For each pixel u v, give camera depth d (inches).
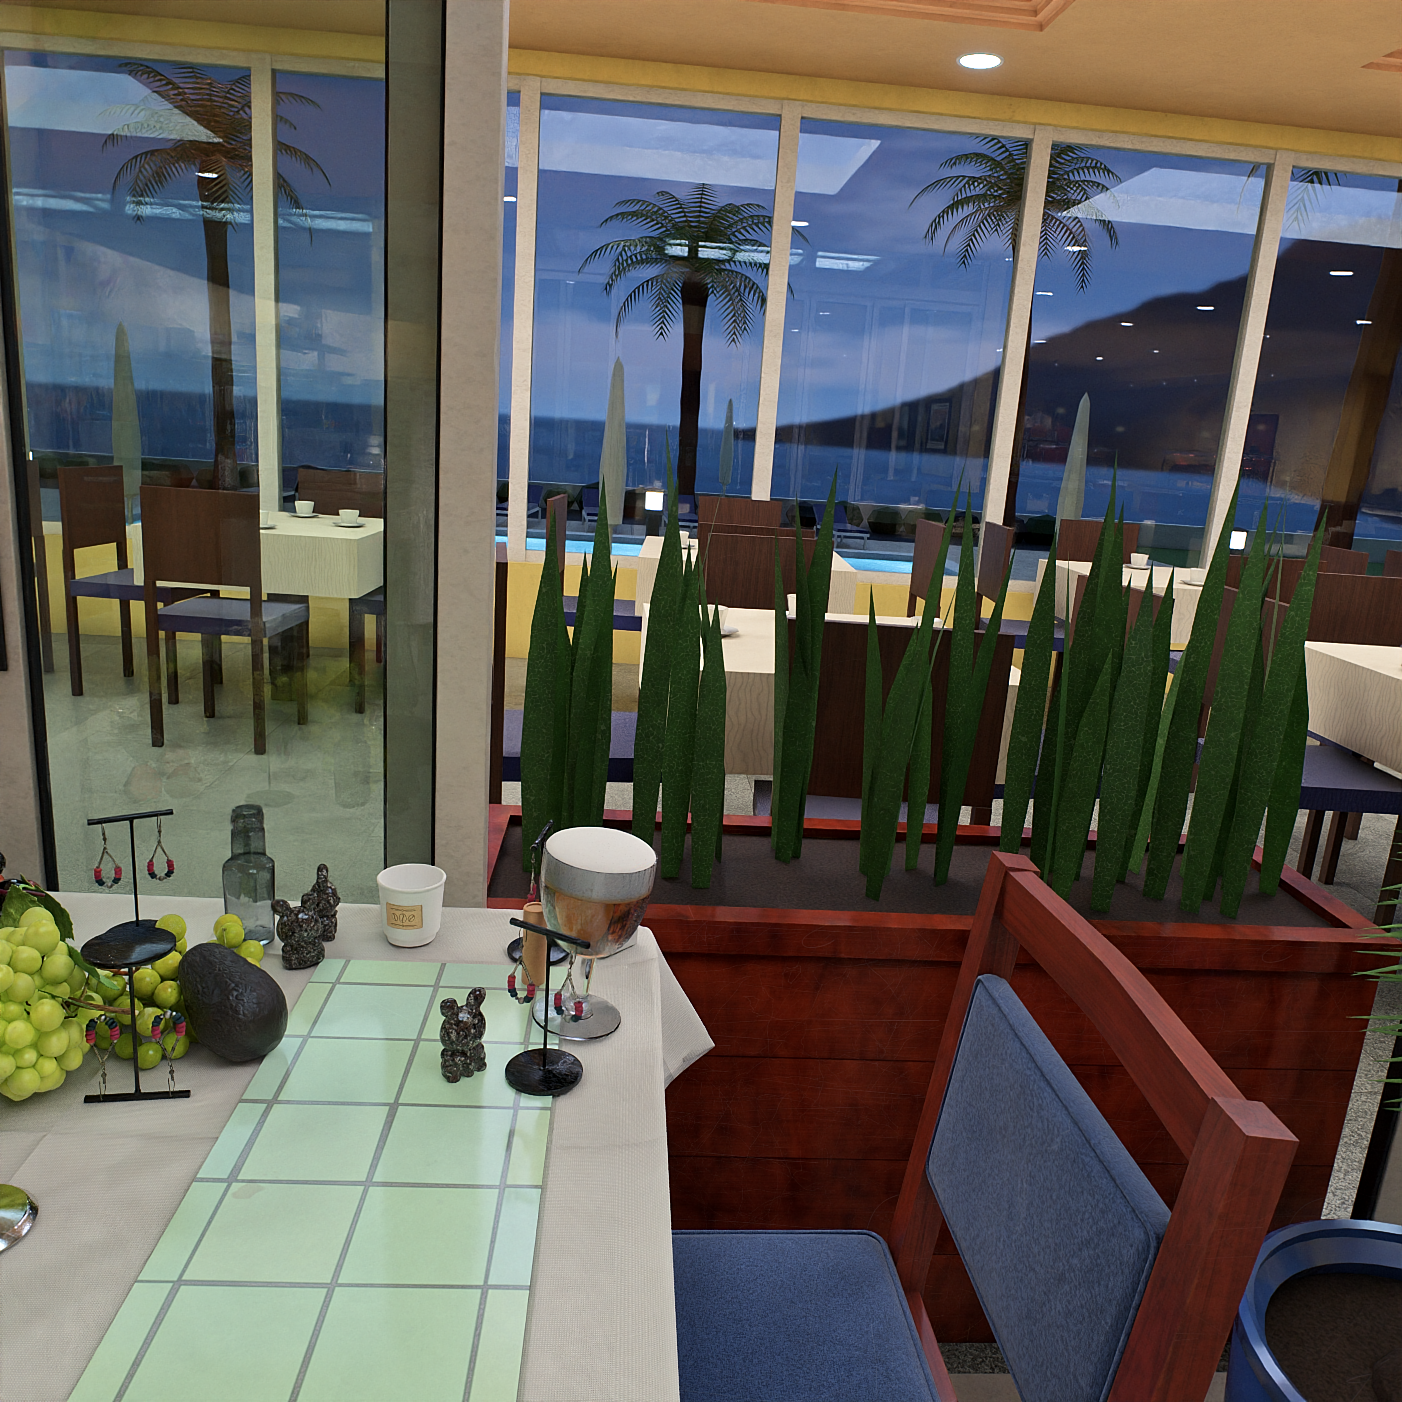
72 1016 30.22
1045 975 55.65
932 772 77.99
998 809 152.84
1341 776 110.96
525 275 211.15
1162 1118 26.93
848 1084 56.47
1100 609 58.89
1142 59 182.55
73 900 40.77
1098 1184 28.23
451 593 43.30
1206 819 58.63
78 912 40.19
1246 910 60.42
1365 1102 87.18
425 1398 21.33
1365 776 111.59
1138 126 209.95
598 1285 24.61
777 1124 56.79
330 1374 21.70
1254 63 180.24
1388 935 38.14
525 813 58.16
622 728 109.88
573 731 56.18
